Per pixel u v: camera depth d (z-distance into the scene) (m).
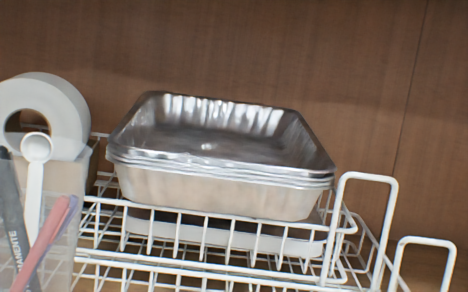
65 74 0.858
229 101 0.804
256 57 0.857
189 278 0.685
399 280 0.601
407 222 0.912
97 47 0.851
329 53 0.857
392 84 0.868
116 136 0.543
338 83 0.866
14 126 0.654
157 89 0.864
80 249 0.556
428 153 0.890
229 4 0.841
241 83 0.864
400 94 0.871
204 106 0.802
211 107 0.799
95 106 0.868
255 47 0.854
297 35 0.851
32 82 0.614
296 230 0.623
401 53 0.859
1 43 0.847
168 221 0.599
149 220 0.595
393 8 0.845
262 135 0.802
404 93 0.871
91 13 0.841
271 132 0.805
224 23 0.846
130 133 0.603
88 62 0.855
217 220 0.620
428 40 0.855
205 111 0.801
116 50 0.852
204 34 0.849
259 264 0.752
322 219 0.725
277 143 0.779
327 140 0.884
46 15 0.840
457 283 0.780
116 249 0.673
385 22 0.849
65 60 0.854
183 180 0.526
